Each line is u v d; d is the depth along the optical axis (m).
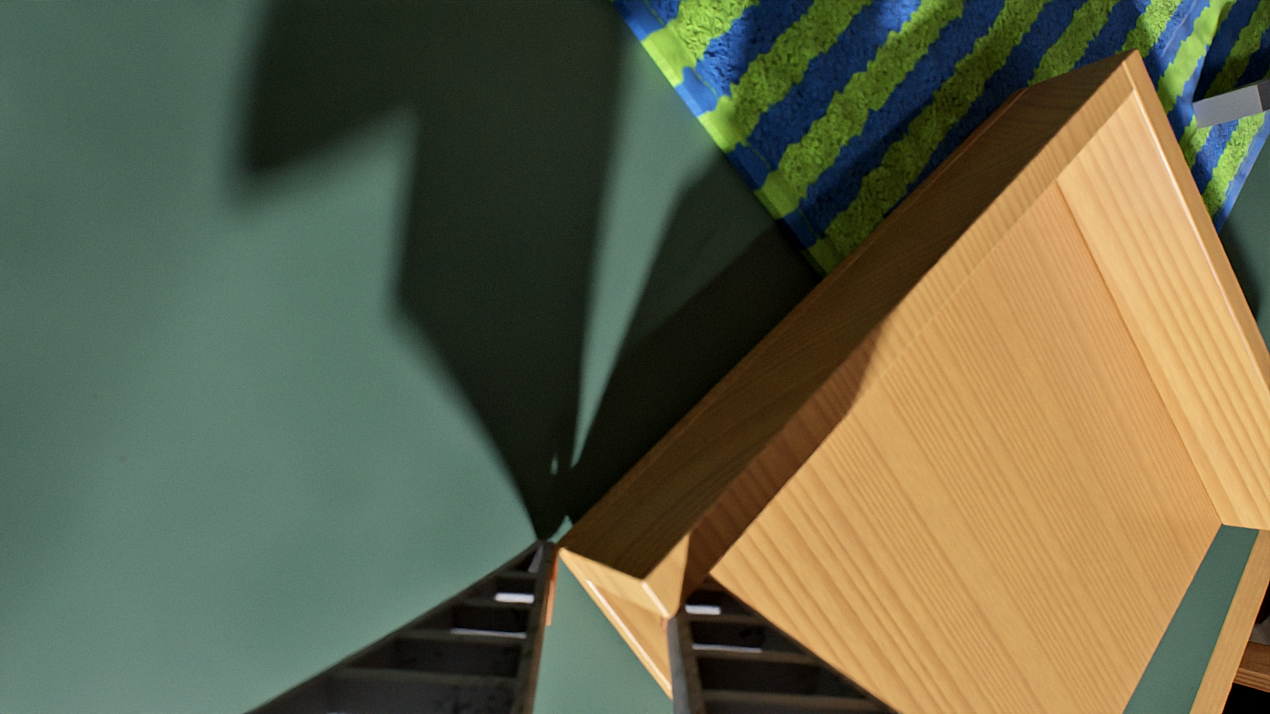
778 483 0.160
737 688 0.135
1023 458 0.252
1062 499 0.260
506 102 0.183
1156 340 0.279
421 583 0.167
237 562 0.151
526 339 0.182
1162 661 0.300
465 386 0.174
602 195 0.194
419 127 0.173
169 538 0.145
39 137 0.139
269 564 0.153
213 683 0.148
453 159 0.176
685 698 0.125
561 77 0.190
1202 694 0.312
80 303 0.141
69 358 0.140
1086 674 0.261
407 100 0.172
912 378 0.229
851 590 0.213
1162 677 0.300
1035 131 0.223
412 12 0.173
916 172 0.244
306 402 0.158
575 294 0.189
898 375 0.227
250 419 0.153
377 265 0.167
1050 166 0.211
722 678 0.135
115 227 0.144
